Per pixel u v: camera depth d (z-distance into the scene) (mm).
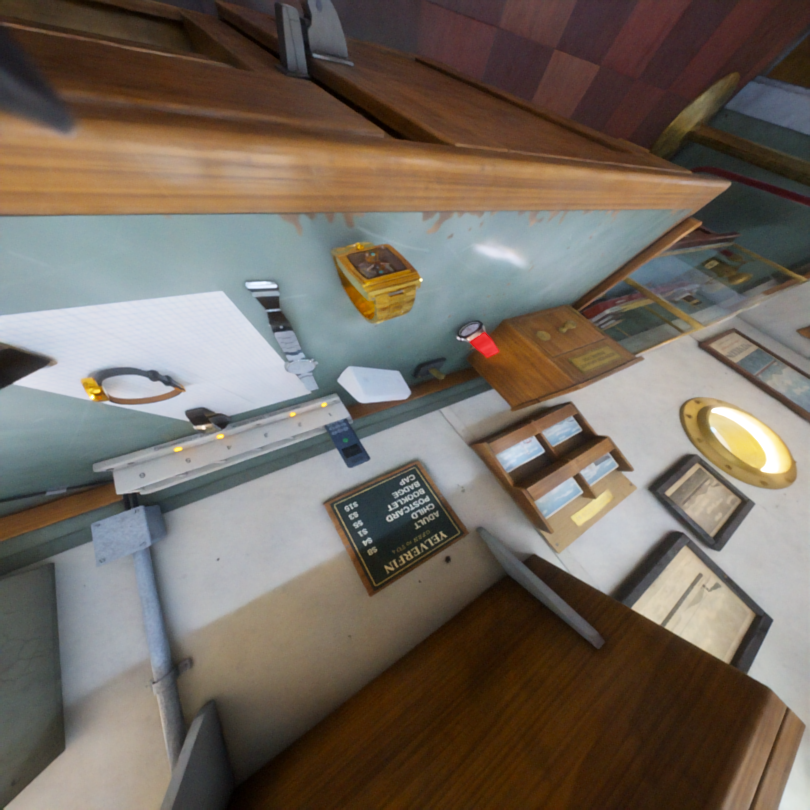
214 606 344
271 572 375
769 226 995
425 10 453
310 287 168
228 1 373
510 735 220
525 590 375
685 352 927
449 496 484
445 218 158
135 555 342
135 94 100
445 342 386
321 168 107
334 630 353
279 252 135
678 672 215
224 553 377
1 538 332
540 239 222
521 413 628
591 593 325
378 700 301
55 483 307
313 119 126
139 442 291
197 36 315
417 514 444
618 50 633
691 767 166
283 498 430
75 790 255
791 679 424
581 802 171
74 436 225
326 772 250
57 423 198
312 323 206
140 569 336
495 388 508
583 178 173
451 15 471
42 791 251
